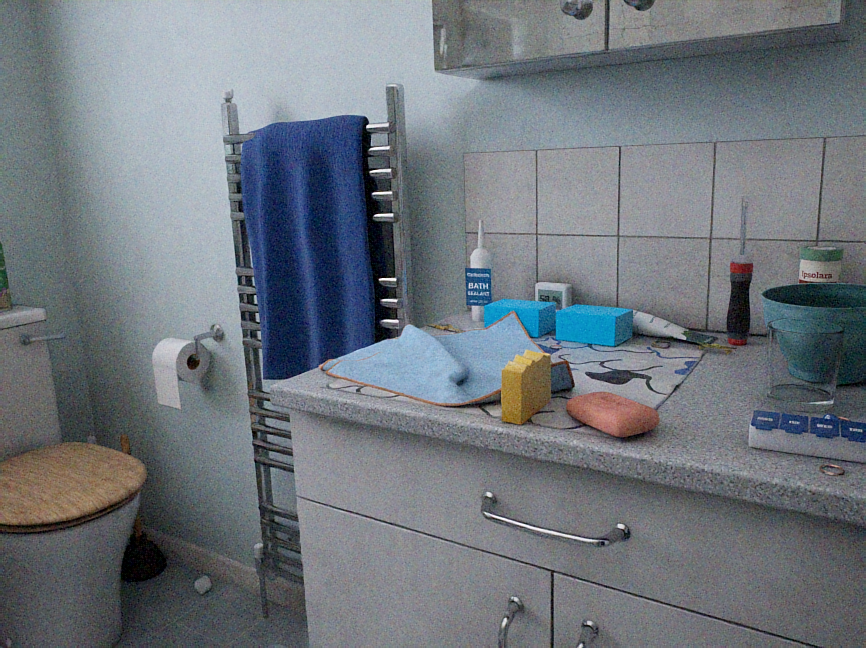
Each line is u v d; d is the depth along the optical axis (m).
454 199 1.382
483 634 0.885
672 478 0.680
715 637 0.720
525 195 1.291
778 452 0.686
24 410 1.881
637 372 0.956
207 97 1.689
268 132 1.448
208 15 1.635
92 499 1.544
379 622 0.981
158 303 1.950
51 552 1.522
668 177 1.150
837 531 0.637
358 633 1.009
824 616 0.658
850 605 0.644
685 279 1.168
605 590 0.778
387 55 1.398
